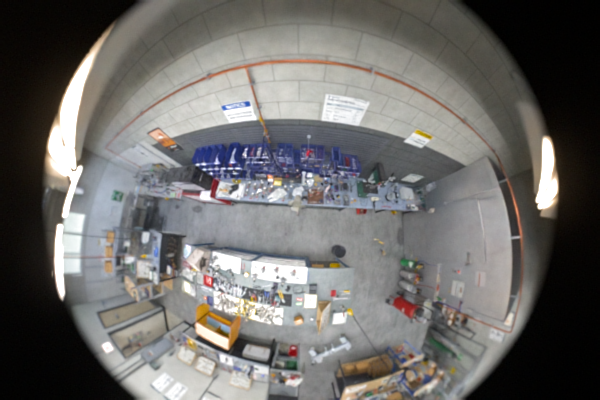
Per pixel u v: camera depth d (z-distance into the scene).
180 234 2.620
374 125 0.985
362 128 1.062
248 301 1.469
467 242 0.878
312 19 0.244
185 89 0.563
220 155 1.390
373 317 1.983
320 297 1.507
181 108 0.735
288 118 1.053
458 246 1.034
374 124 0.973
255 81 0.657
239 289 1.515
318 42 0.381
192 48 0.278
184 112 0.794
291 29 0.307
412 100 0.590
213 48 0.337
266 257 2.214
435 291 1.183
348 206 2.026
